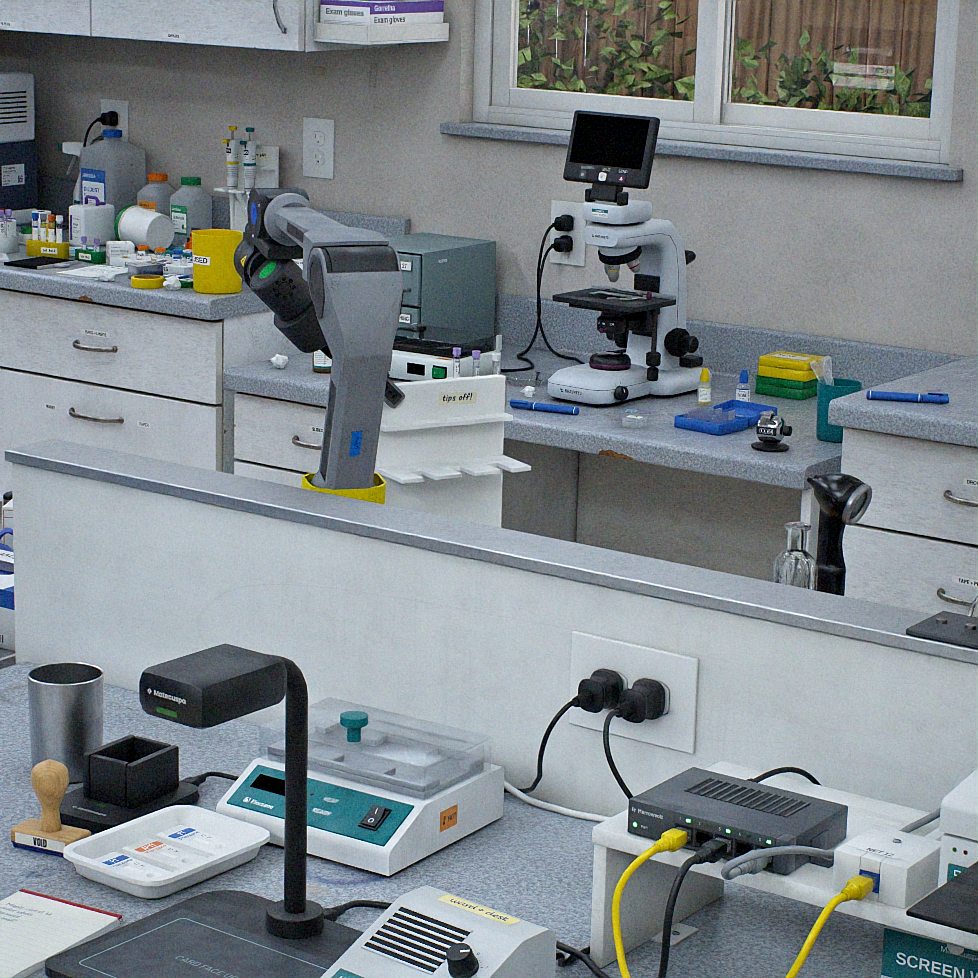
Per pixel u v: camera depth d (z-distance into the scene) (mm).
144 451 4994
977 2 4454
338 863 2056
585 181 4540
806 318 4765
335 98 5332
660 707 2105
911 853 1726
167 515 2420
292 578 2341
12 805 2166
